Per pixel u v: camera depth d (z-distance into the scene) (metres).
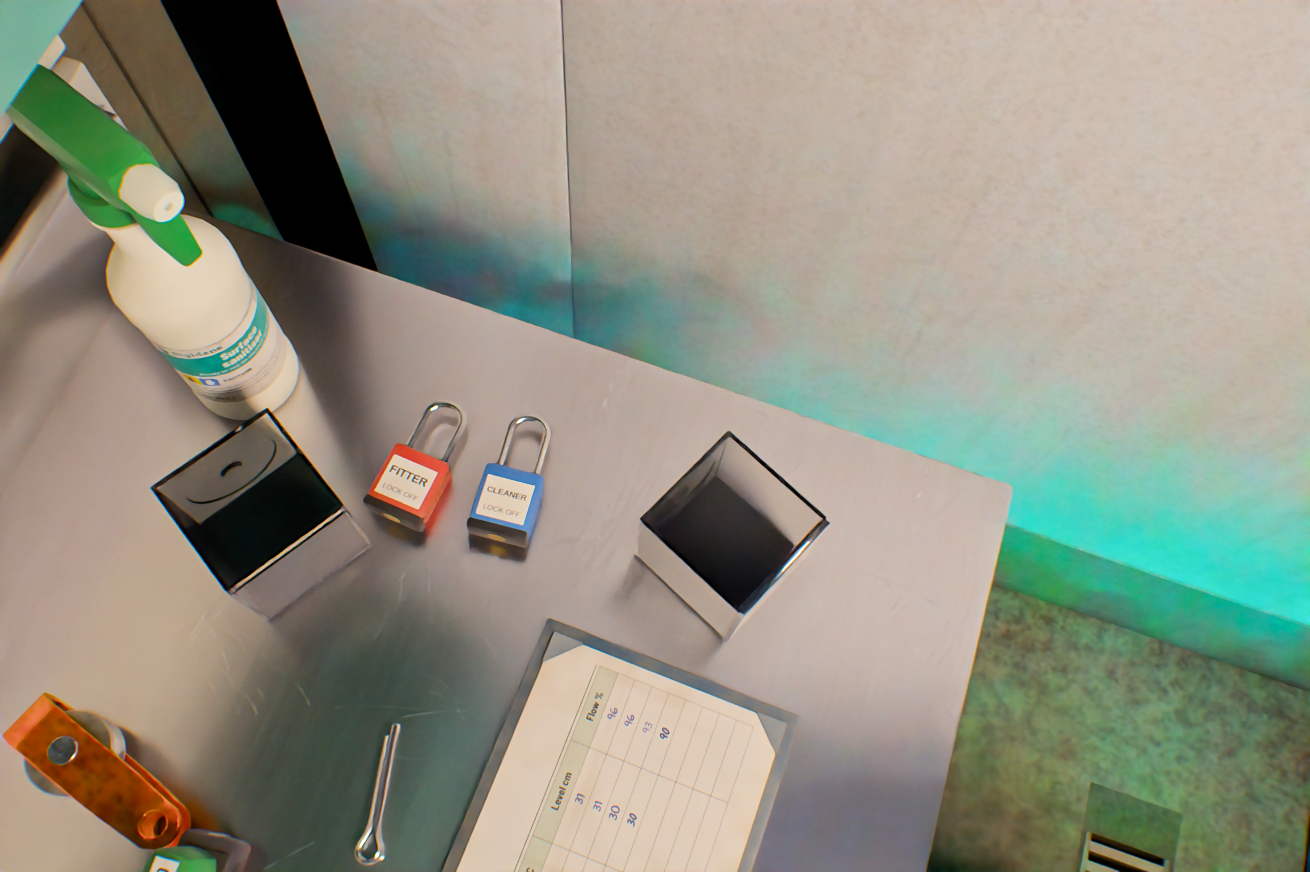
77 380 0.703
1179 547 1.300
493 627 0.662
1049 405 1.098
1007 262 0.908
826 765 0.645
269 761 0.627
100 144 0.444
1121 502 1.243
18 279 0.622
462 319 0.735
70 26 0.710
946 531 0.702
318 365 0.716
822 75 0.781
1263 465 1.066
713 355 1.248
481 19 0.850
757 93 0.821
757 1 0.738
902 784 0.643
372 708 0.641
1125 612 1.549
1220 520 1.202
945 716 0.659
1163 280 0.862
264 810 0.617
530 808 0.623
